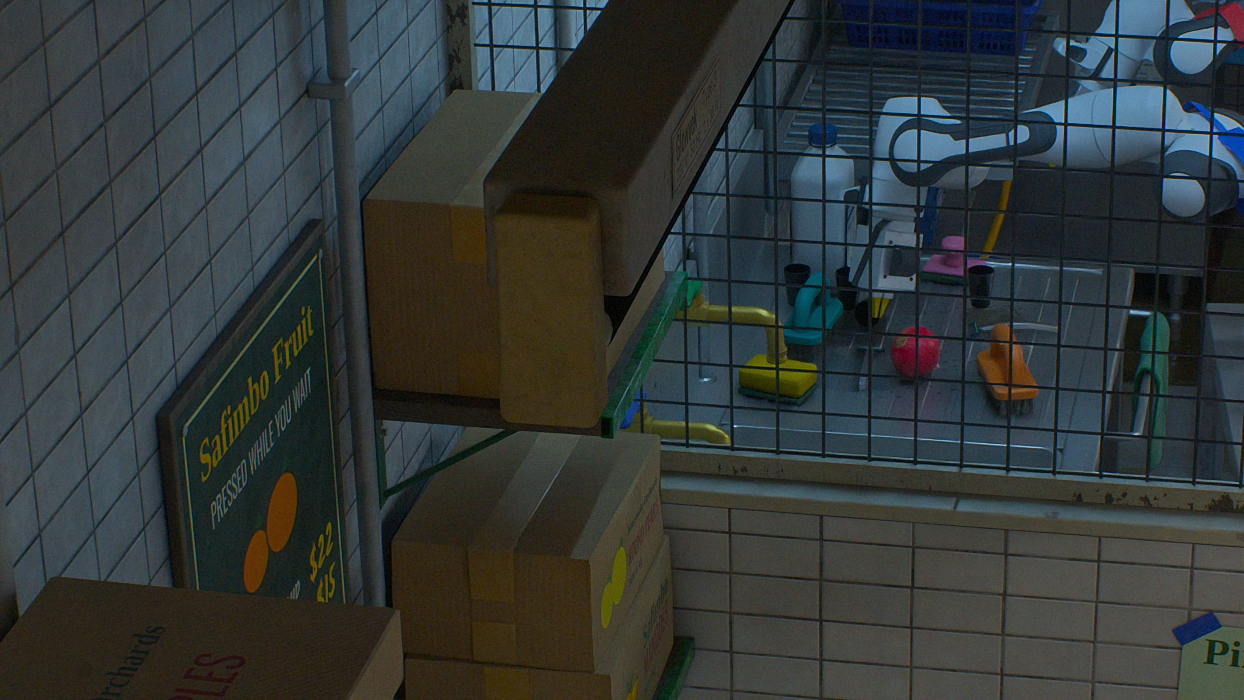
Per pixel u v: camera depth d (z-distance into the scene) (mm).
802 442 4671
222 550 2767
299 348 2940
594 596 3234
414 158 3175
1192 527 3417
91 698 2159
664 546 3496
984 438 4632
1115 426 5233
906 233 4825
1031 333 4945
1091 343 4905
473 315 3107
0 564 2283
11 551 2293
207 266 2722
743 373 4759
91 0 2421
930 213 6368
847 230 5045
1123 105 4565
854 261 4834
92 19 2426
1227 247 7377
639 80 1448
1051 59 6776
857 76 5577
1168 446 6471
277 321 2873
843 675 3584
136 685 2174
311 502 3007
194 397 2673
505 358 1350
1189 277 7227
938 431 4656
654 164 1382
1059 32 3273
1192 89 6736
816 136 5012
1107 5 6700
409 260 3098
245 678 2180
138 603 2277
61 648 2221
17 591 2359
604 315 1404
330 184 3044
